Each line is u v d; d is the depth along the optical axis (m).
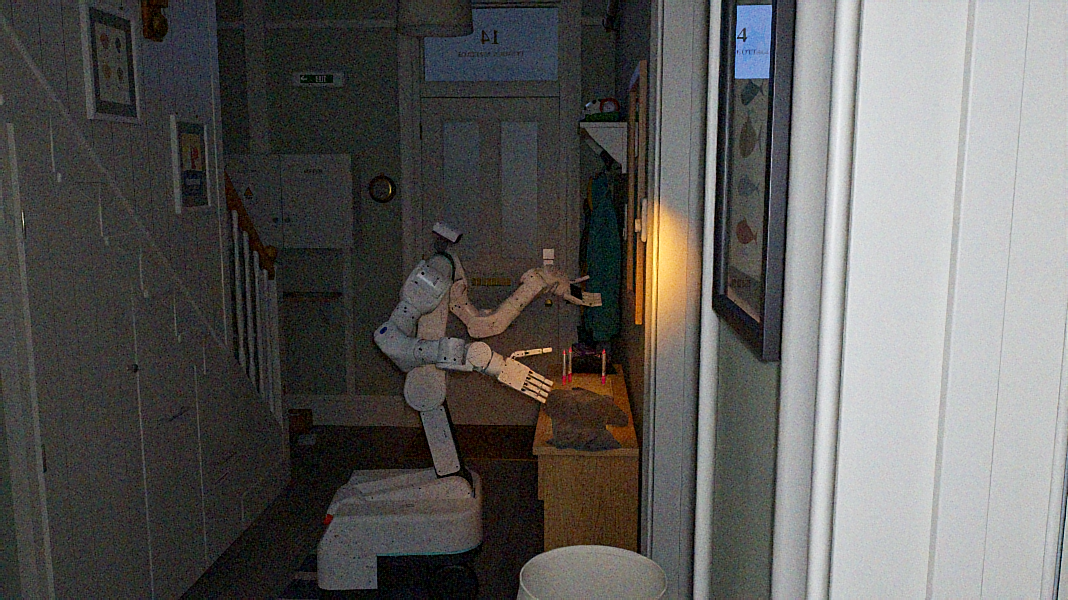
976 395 0.586
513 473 4.549
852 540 0.620
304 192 5.044
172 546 3.112
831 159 0.590
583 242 4.683
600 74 5.039
